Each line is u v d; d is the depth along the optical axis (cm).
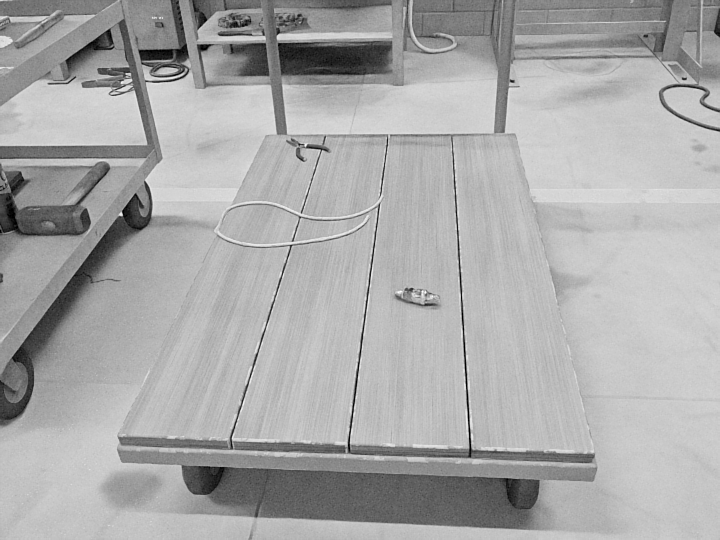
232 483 103.7
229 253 120.2
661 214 163.6
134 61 150.1
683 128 204.1
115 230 168.3
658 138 199.0
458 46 280.7
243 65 272.1
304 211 131.5
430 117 219.4
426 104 228.9
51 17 140.1
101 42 297.7
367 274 113.1
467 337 98.8
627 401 114.1
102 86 256.9
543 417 85.6
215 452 85.9
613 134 202.7
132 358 128.5
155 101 242.4
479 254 116.6
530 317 102.0
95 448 110.6
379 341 98.9
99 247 162.0
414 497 100.2
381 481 102.8
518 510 97.7
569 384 90.1
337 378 92.9
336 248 120.1
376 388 91.0
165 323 136.9
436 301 104.2
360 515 98.1
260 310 106.2
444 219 126.8
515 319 101.8
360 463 84.6
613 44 274.2
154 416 88.5
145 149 164.9
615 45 273.0
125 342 132.5
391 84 246.5
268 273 114.6
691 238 154.4
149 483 104.4
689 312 132.7
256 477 104.5
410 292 105.0
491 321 101.6
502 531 95.0
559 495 99.4
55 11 147.7
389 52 278.0
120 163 164.1
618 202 169.2
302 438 84.4
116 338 133.6
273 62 154.7
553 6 282.6
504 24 146.2
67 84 261.9
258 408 88.9
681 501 97.7
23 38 128.5
